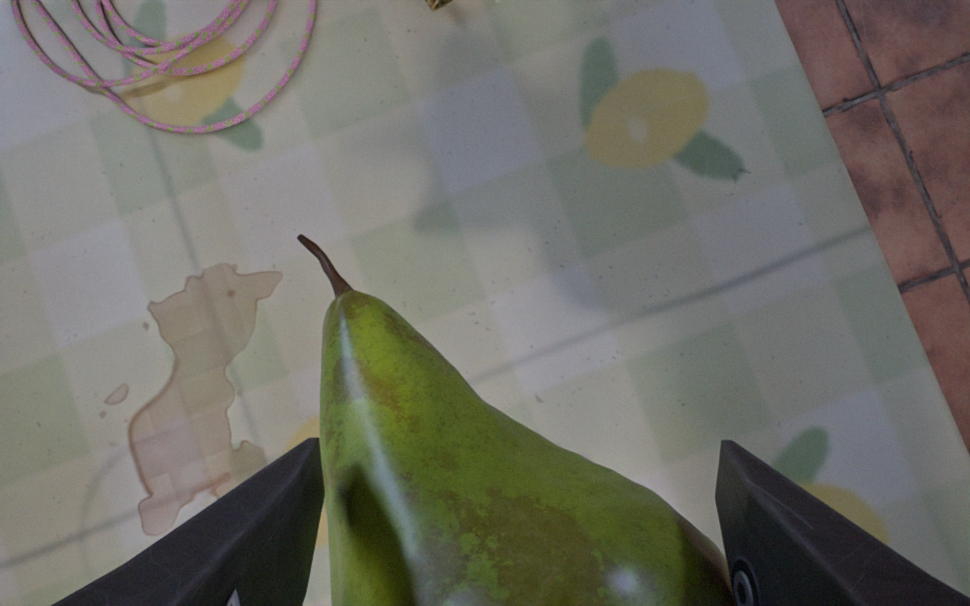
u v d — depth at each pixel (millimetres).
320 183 363
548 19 363
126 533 354
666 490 344
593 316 352
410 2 367
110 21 374
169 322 361
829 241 349
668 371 348
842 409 343
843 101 1128
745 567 109
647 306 351
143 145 368
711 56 358
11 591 354
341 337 139
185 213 365
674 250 352
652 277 352
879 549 92
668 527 118
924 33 1130
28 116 372
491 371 352
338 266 359
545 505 116
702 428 345
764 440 344
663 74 359
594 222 355
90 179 368
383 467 124
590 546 110
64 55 374
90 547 354
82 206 367
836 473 341
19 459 359
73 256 366
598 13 363
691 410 346
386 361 135
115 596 85
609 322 351
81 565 354
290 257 360
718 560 119
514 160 359
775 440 343
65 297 364
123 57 372
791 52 357
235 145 366
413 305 356
